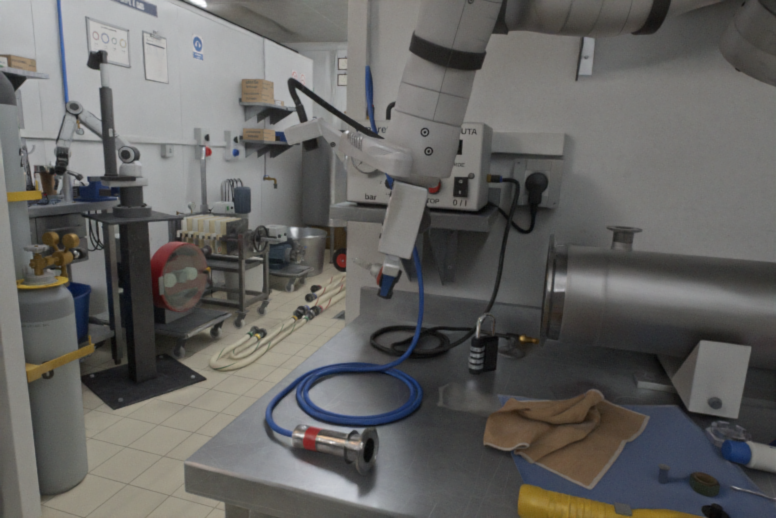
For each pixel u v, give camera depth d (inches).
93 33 119.54
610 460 22.89
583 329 29.10
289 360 114.15
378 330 37.86
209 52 160.94
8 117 62.69
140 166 93.34
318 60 338.99
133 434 82.49
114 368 105.17
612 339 29.03
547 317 28.73
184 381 100.69
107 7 122.95
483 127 30.91
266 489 20.59
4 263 56.16
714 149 33.48
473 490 20.55
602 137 35.30
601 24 17.67
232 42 171.91
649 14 17.31
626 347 29.46
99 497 67.52
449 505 19.61
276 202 211.28
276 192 210.47
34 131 107.53
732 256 34.30
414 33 17.81
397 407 27.05
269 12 266.49
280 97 206.11
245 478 20.84
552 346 36.94
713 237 34.43
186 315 120.58
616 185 35.60
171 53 145.00
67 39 113.69
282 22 286.21
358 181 33.83
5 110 62.23
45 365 62.26
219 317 123.54
